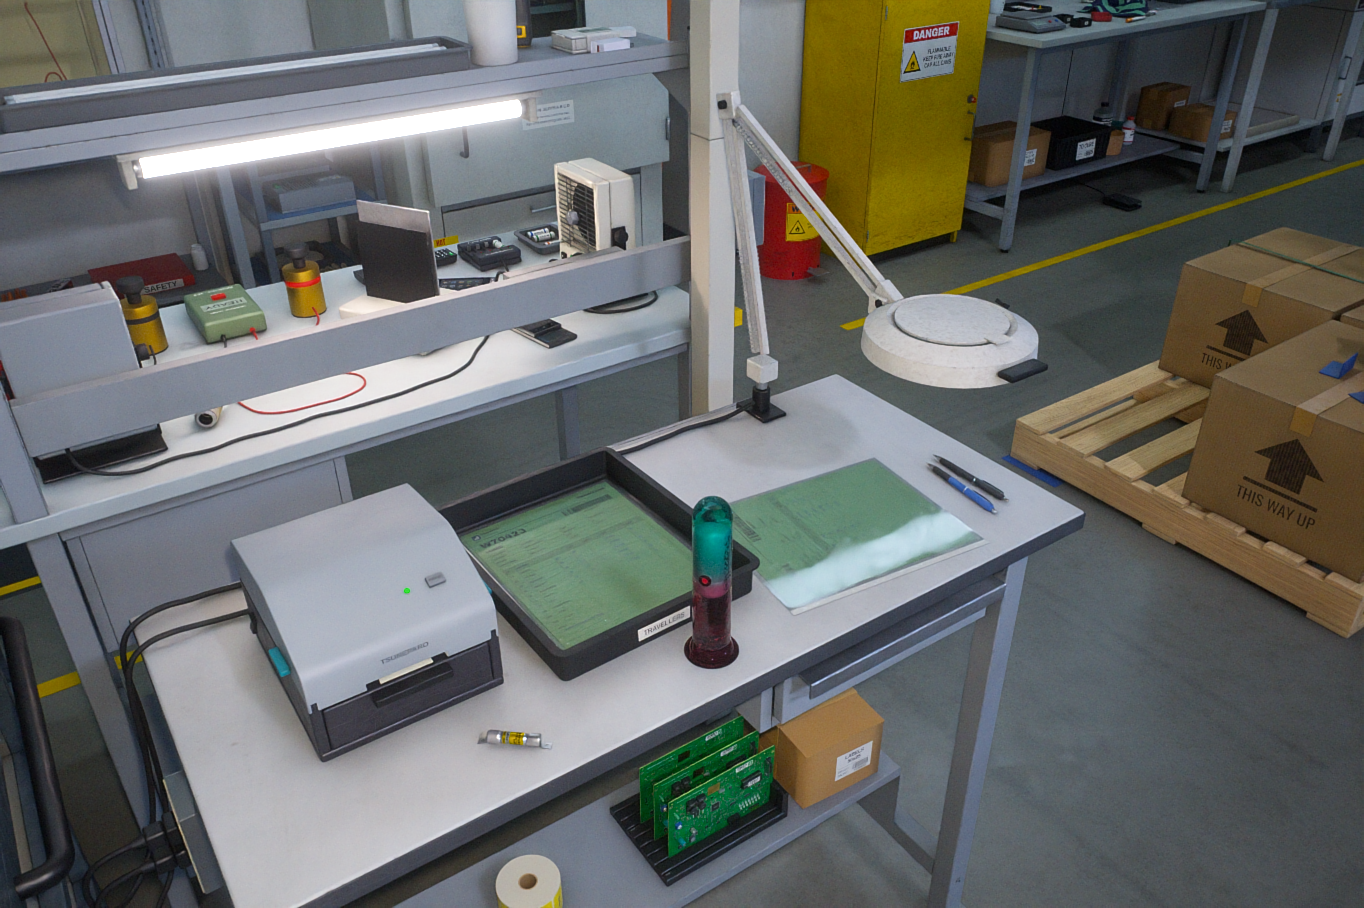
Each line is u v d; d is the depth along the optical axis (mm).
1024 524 1375
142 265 3764
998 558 1322
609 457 1455
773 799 1720
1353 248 3350
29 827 1242
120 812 2118
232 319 1864
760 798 1717
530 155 3687
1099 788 2144
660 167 4079
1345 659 2459
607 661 1157
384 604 1043
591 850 1670
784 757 1738
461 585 1074
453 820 981
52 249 3784
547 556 1314
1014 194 4568
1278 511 2597
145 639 1201
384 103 1465
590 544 1335
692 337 1885
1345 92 5687
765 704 1305
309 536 1114
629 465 1423
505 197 3765
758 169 4389
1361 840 2030
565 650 1111
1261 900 1922
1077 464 3033
